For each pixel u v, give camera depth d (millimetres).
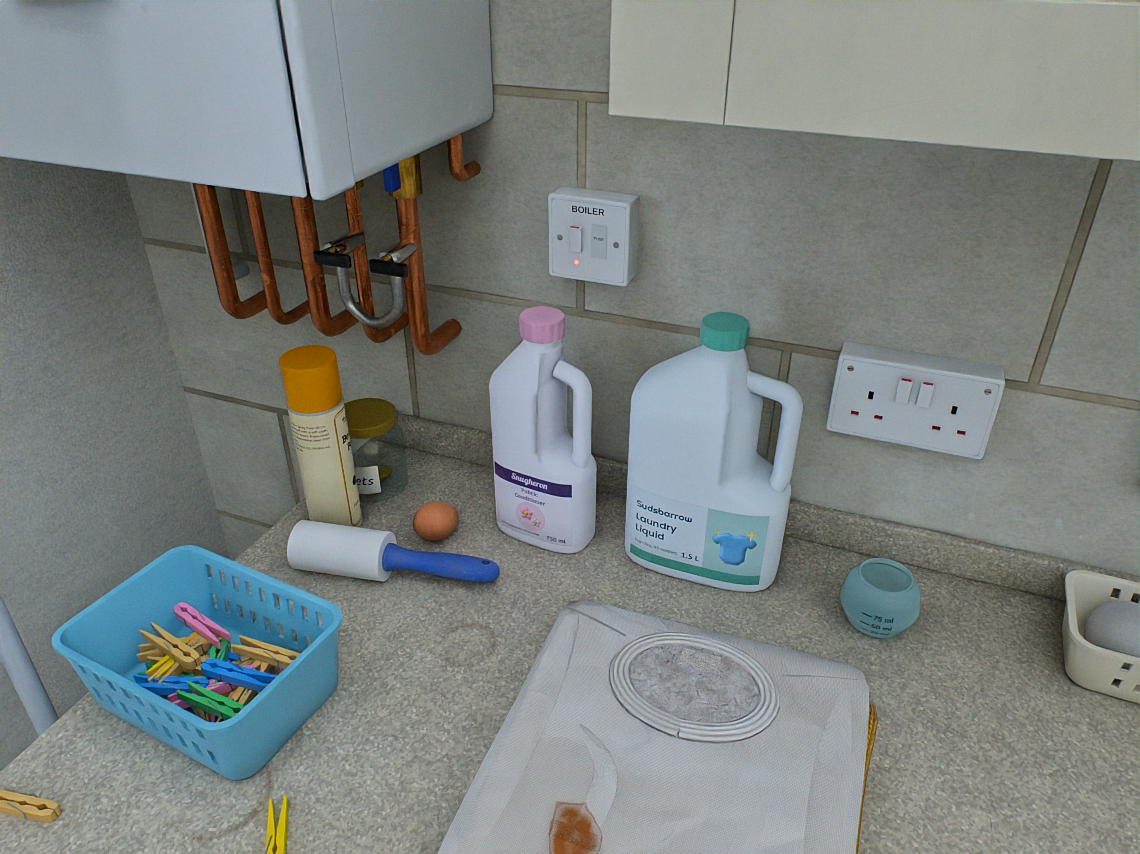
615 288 903
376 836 653
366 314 905
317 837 653
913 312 799
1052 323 759
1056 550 864
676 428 806
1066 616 810
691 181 816
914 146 730
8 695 1072
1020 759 713
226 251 983
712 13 460
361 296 931
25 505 1041
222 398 1224
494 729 738
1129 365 752
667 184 826
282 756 714
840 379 824
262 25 571
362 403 1011
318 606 749
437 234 952
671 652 712
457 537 958
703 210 826
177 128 641
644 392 816
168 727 687
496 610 860
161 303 1174
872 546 924
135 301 1135
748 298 853
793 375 876
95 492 1135
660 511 862
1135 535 826
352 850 644
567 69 807
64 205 1011
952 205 741
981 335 787
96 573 1163
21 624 1069
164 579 802
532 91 831
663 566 897
